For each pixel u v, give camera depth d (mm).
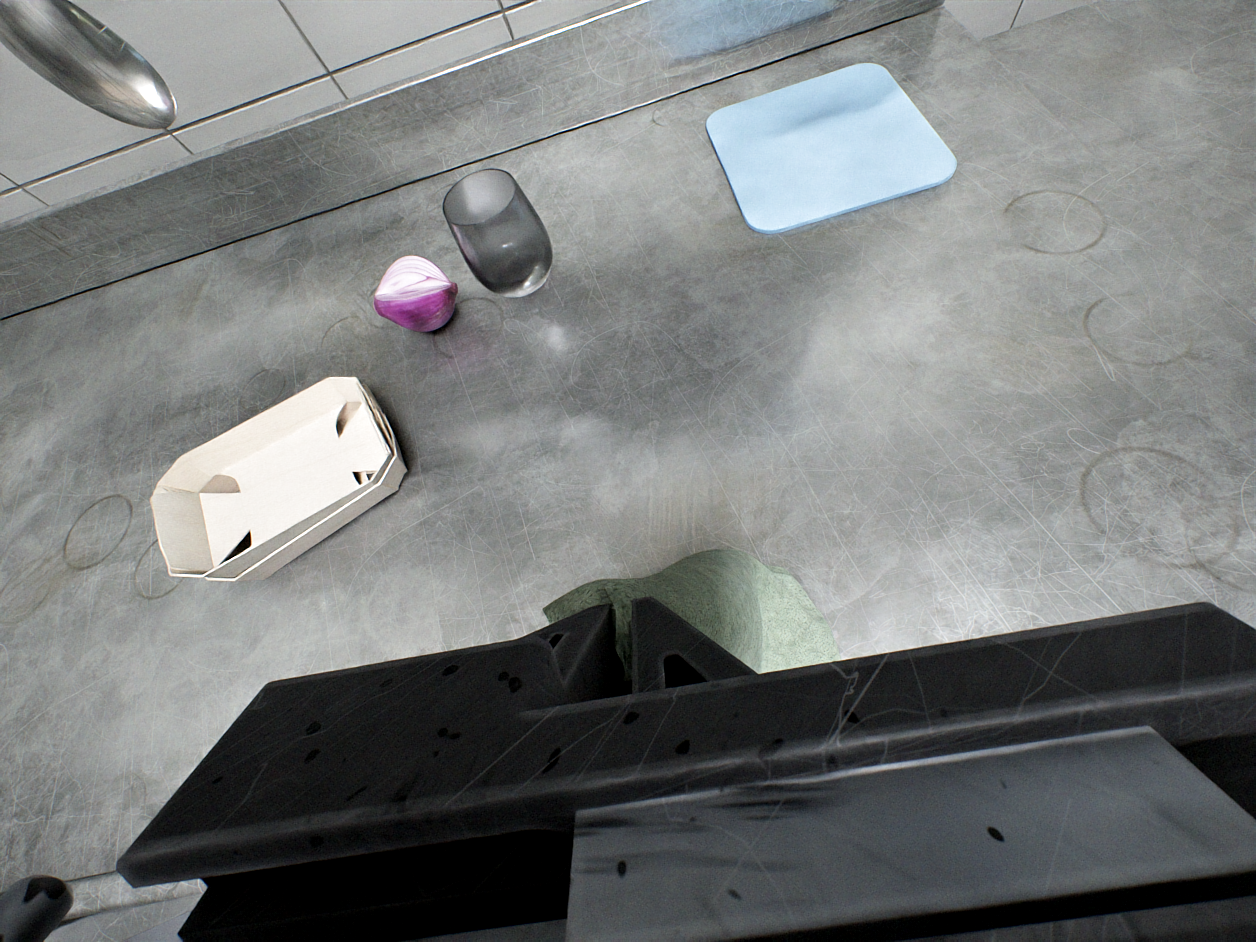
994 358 371
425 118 555
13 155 535
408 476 435
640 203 519
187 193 578
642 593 106
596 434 414
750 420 391
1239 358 337
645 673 75
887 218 446
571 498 394
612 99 574
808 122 512
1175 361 344
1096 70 494
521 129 585
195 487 433
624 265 487
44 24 261
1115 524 311
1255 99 443
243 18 472
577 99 567
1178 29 495
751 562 296
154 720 387
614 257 494
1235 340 342
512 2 499
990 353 374
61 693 415
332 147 564
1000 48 535
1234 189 411
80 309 651
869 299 415
